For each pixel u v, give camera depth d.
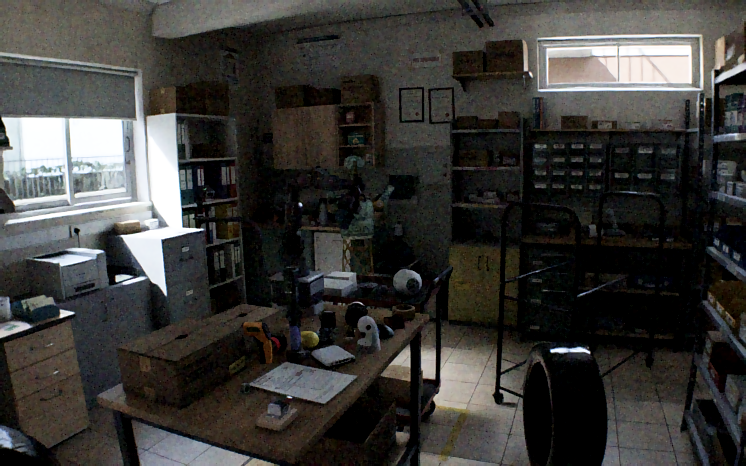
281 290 2.308
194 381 1.476
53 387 2.468
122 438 1.515
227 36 4.770
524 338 4.065
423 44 4.575
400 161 4.847
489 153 4.394
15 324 2.345
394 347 1.906
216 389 1.559
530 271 3.952
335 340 1.992
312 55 5.013
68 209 3.405
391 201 4.904
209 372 1.542
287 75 5.158
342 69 4.918
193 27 3.738
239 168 5.113
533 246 3.926
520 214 4.185
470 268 4.362
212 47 4.590
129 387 1.503
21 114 2.928
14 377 2.250
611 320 3.836
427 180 4.697
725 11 3.548
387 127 4.841
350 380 1.610
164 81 4.058
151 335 1.611
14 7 2.737
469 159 4.335
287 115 4.892
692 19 3.665
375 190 4.991
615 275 3.773
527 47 4.230
